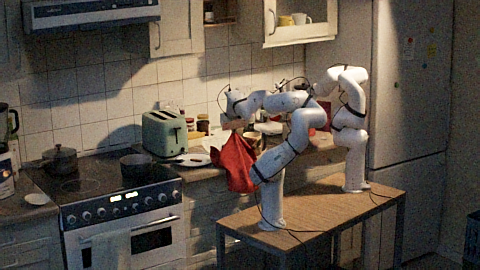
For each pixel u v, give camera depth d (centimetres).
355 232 402.2
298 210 330.5
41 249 298.2
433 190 421.7
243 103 314.1
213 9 381.3
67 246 301.5
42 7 284.2
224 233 317.8
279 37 370.9
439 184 423.5
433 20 386.0
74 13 292.5
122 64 360.7
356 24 378.9
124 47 356.5
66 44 341.5
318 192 351.6
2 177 299.6
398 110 387.4
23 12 292.3
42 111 343.2
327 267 376.7
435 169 417.8
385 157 390.8
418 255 429.4
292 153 293.6
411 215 415.9
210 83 392.6
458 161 416.0
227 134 381.1
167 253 331.1
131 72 364.6
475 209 410.7
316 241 304.8
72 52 344.2
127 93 366.3
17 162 332.6
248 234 306.4
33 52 333.3
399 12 370.0
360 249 408.2
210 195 341.1
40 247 298.5
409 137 397.8
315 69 416.6
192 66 383.6
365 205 334.1
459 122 409.9
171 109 376.2
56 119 348.3
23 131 340.2
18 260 292.9
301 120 284.2
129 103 368.4
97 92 356.9
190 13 338.8
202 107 393.6
